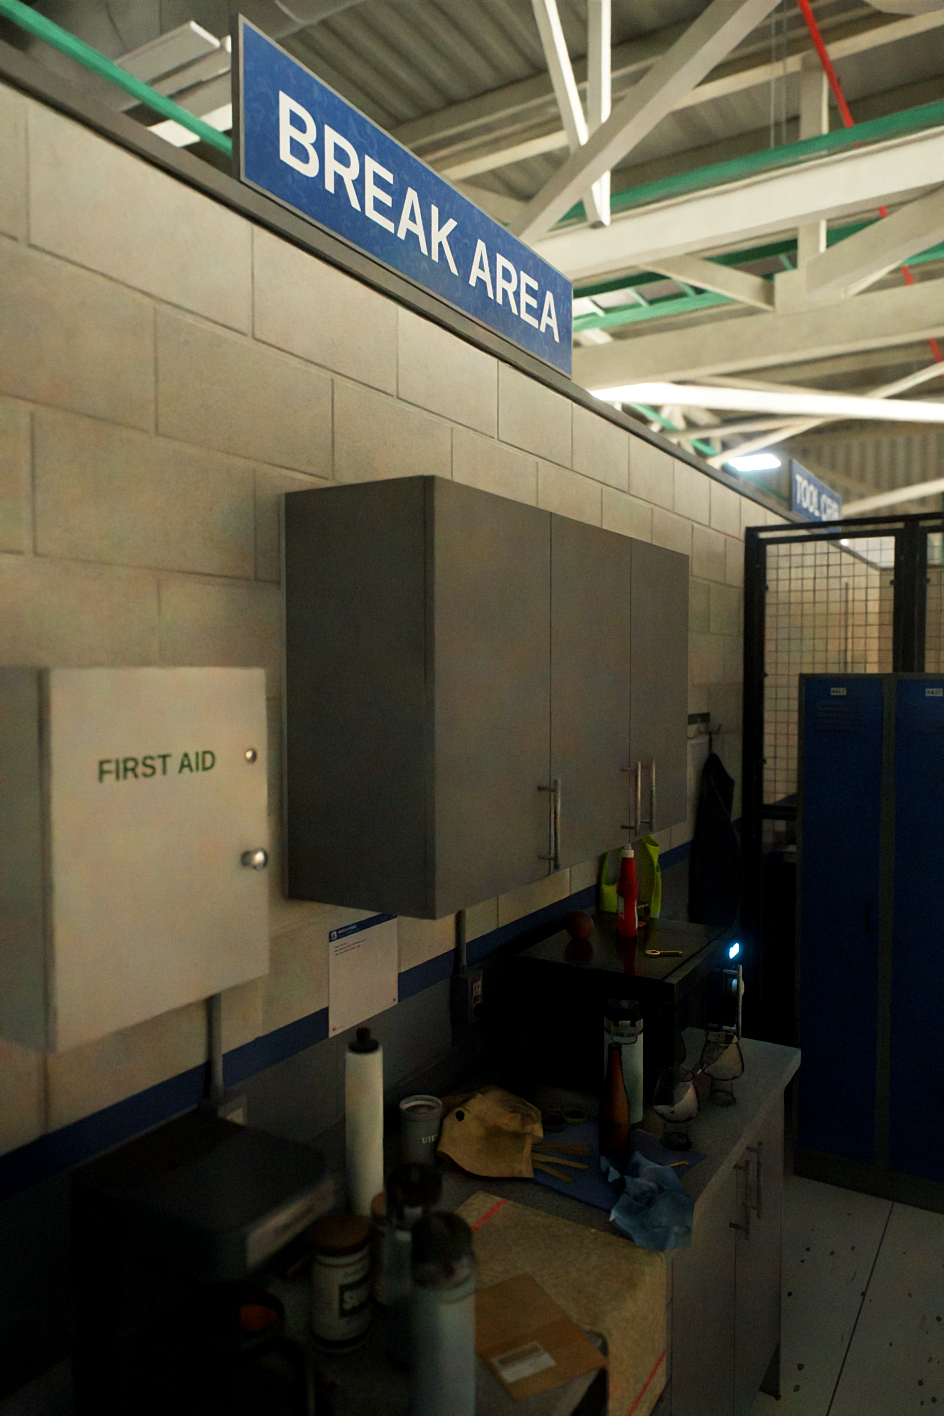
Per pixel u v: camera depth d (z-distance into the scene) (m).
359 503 1.553
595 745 2.015
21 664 1.243
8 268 1.216
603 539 2.026
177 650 1.463
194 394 1.480
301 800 1.641
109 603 1.356
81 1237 1.115
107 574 1.352
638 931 2.409
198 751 1.304
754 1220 2.200
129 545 1.383
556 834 1.777
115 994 1.197
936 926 3.225
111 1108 1.377
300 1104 1.726
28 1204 1.269
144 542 1.406
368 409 1.851
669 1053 2.024
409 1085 2.020
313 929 1.746
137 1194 1.075
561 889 2.625
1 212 1.206
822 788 3.401
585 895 2.760
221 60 5.170
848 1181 3.424
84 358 1.313
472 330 2.146
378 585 1.539
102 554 1.344
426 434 2.021
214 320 1.512
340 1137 1.826
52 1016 1.129
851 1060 3.384
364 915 1.875
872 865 3.324
